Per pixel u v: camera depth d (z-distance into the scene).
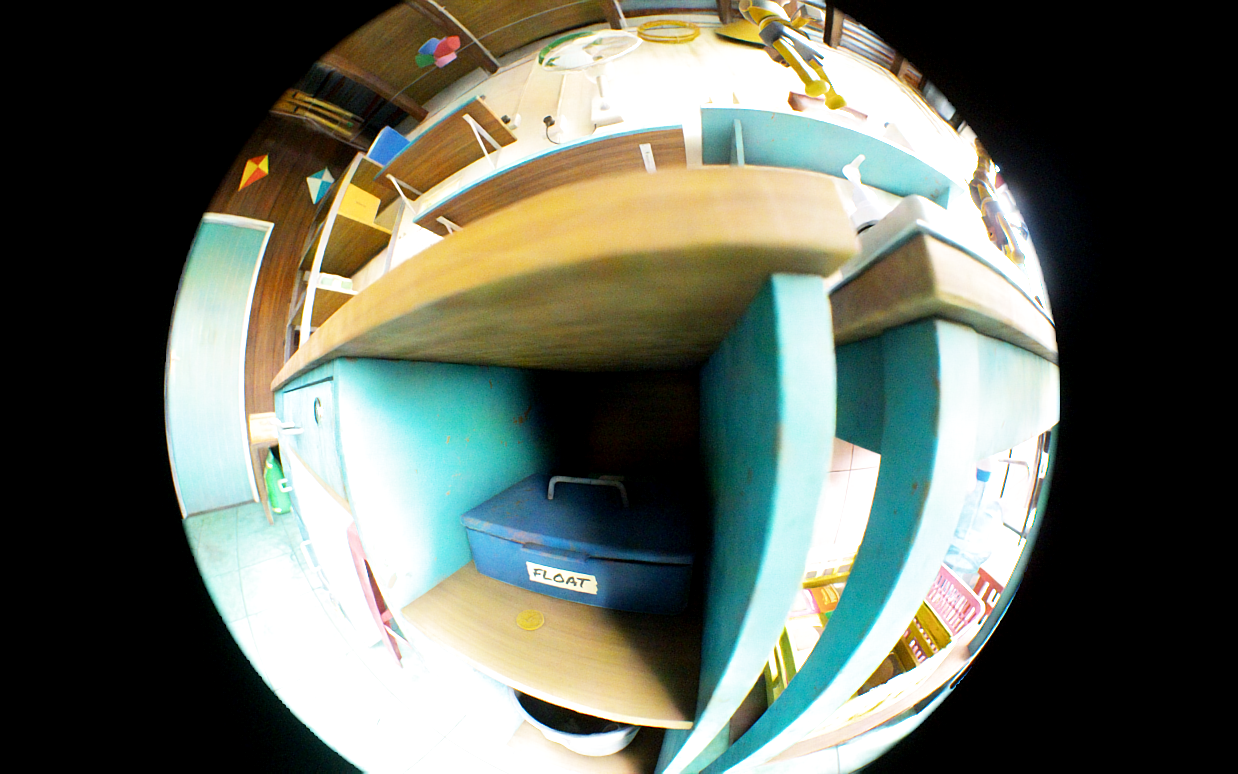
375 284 0.088
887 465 0.088
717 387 0.211
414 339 0.128
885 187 0.329
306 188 0.682
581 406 0.615
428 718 0.187
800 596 0.384
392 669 0.282
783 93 0.385
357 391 0.152
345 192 0.536
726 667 0.068
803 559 0.060
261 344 0.719
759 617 0.064
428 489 0.219
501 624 0.169
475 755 0.134
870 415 0.117
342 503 0.155
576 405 0.588
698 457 0.549
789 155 0.392
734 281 0.071
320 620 0.280
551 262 0.062
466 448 0.277
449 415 0.255
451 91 0.864
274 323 0.814
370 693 0.165
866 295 0.084
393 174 0.618
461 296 0.076
